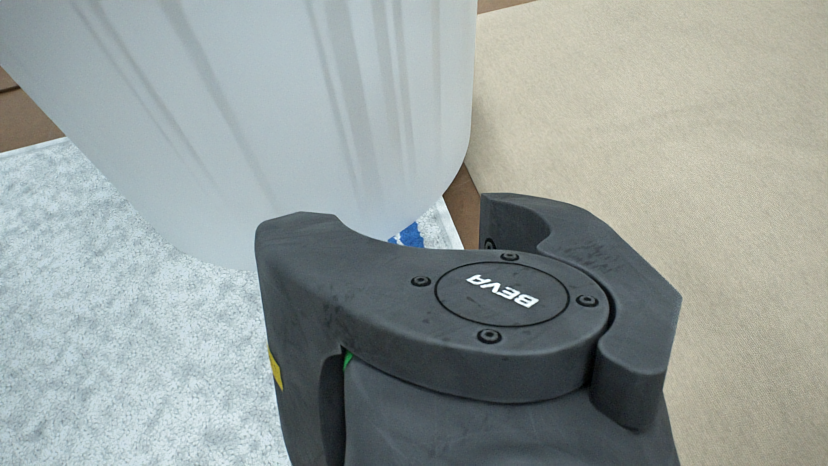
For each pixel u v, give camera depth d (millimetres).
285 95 217
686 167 361
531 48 451
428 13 234
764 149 365
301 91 219
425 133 292
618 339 88
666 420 91
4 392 298
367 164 274
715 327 292
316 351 115
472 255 120
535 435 83
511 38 462
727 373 276
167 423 281
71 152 415
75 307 329
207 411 283
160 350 307
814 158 357
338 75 221
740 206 338
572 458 75
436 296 101
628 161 368
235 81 205
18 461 274
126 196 304
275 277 122
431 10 235
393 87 247
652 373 79
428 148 304
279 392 149
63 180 397
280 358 137
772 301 298
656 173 360
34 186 396
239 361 299
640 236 331
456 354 87
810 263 310
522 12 484
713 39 441
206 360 301
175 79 199
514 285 106
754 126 379
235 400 285
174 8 175
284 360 133
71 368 304
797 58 419
